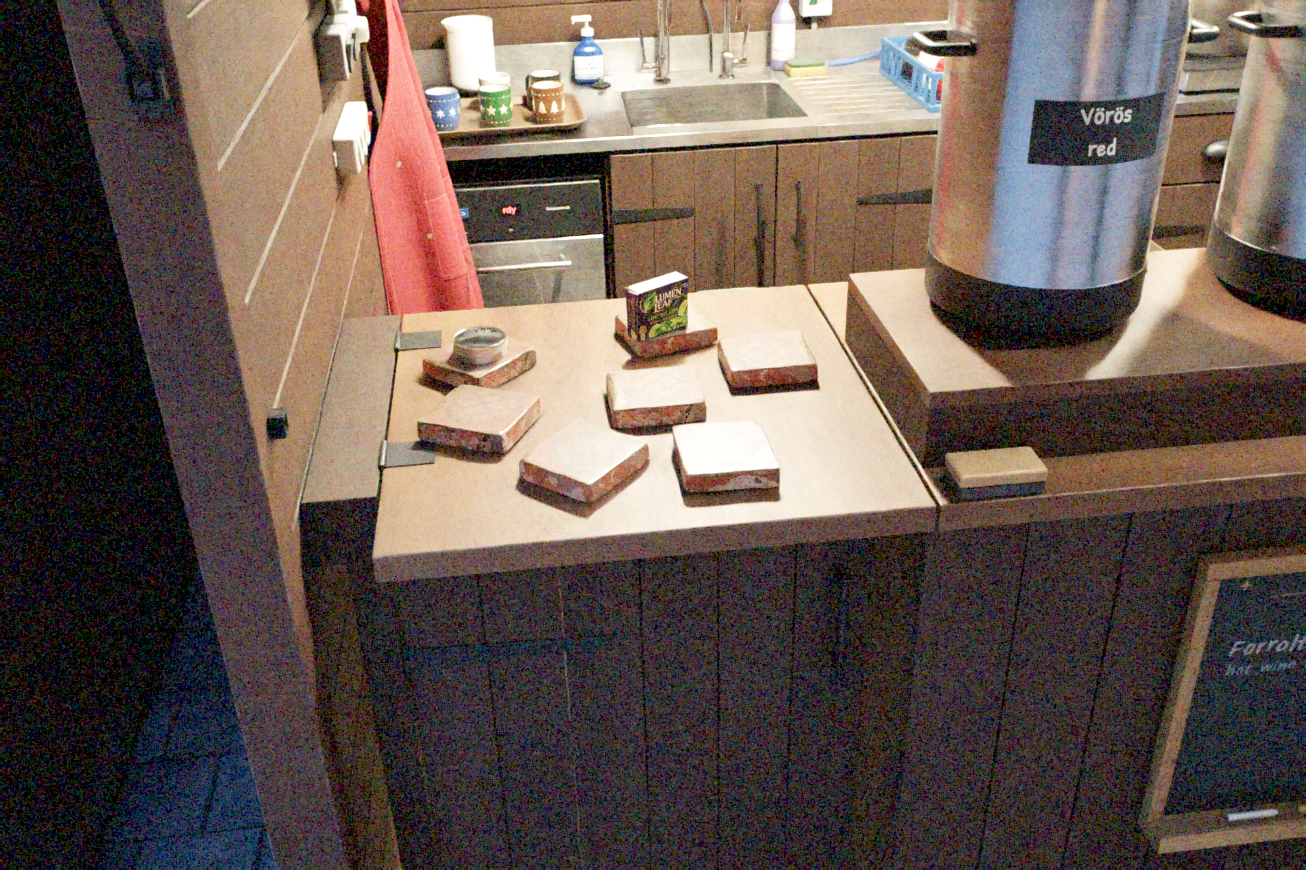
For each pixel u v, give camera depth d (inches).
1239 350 56.32
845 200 115.17
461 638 59.29
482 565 51.67
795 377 62.93
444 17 125.36
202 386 44.31
